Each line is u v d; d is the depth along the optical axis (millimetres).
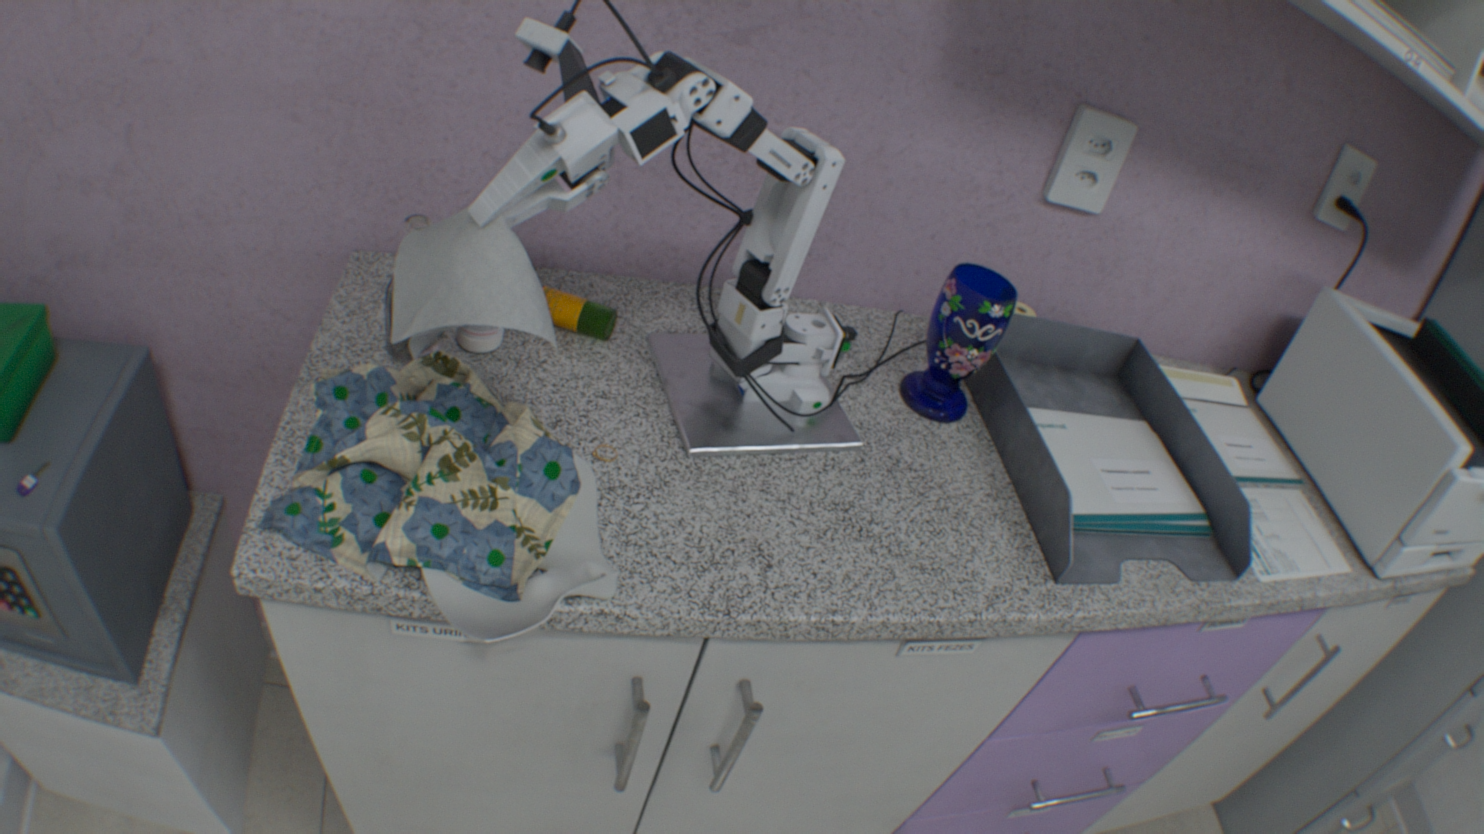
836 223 924
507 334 800
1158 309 1066
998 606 676
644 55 490
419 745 739
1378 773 1076
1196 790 1279
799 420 789
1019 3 769
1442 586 903
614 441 723
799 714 768
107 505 729
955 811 1041
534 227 876
